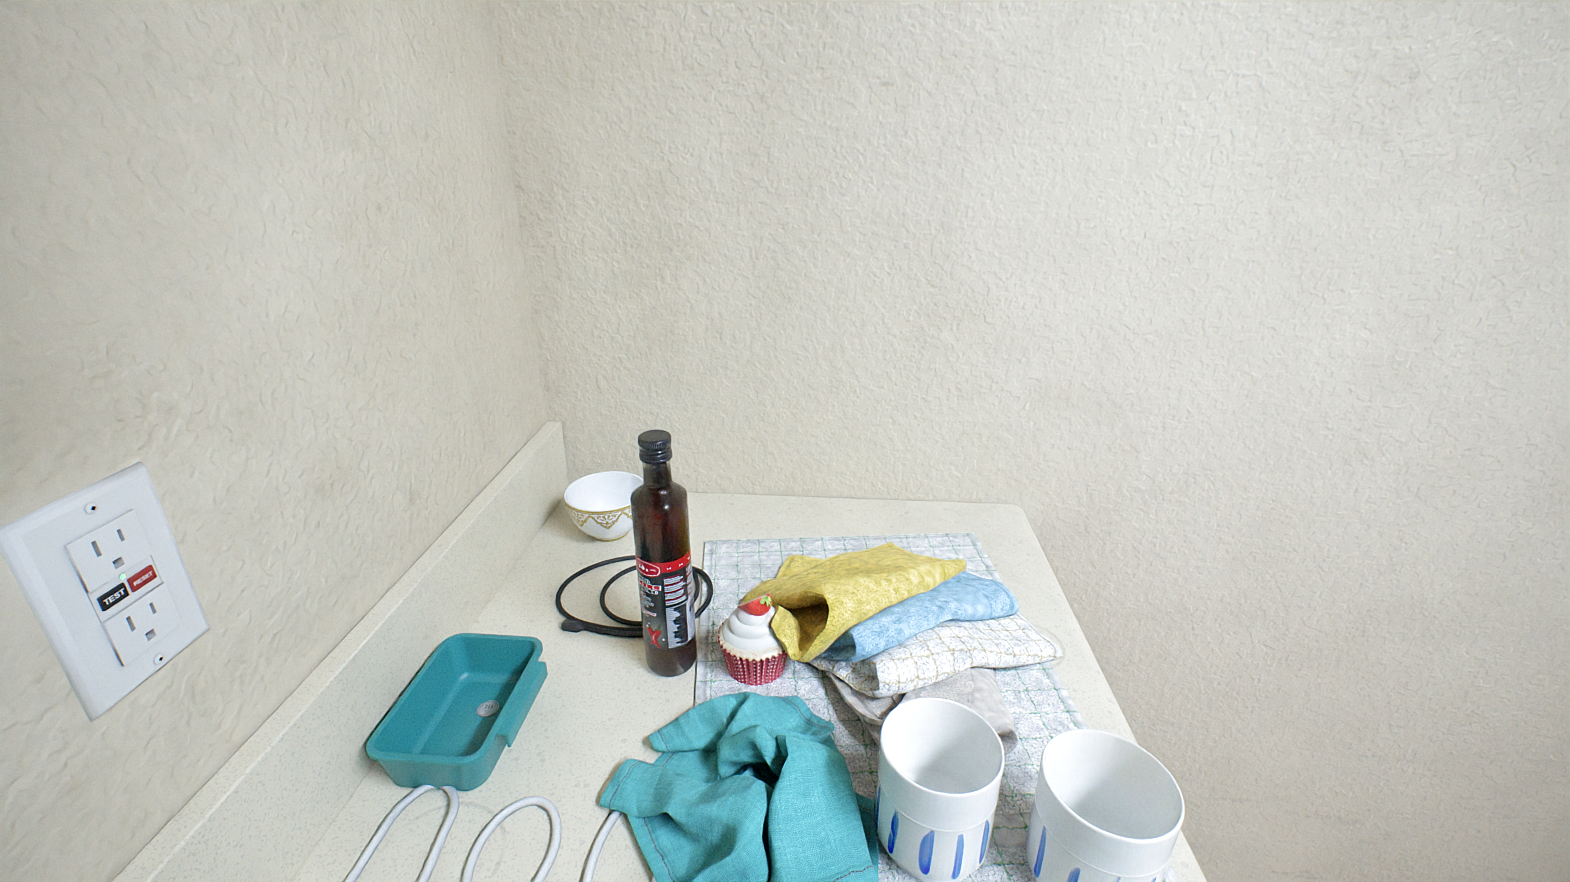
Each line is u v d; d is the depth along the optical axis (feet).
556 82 2.539
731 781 1.648
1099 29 2.334
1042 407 2.872
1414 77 2.319
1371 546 2.992
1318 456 2.855
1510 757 3.357
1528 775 3.389
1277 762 3.497
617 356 2.942
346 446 1.786
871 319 2.788
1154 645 3.287
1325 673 3.265
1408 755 3.407
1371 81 2.332
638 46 2.470
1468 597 3.048
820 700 2.006
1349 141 2.404
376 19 1.858
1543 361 2.639
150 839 1.304
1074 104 2.427
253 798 1.439
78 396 1.150
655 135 2.583
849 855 1.510
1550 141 2.362
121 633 1.207
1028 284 2.682
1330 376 2.723
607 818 1.681
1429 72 2.311
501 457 2.661
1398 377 2.704
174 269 1.306
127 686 1.227
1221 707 3.395
